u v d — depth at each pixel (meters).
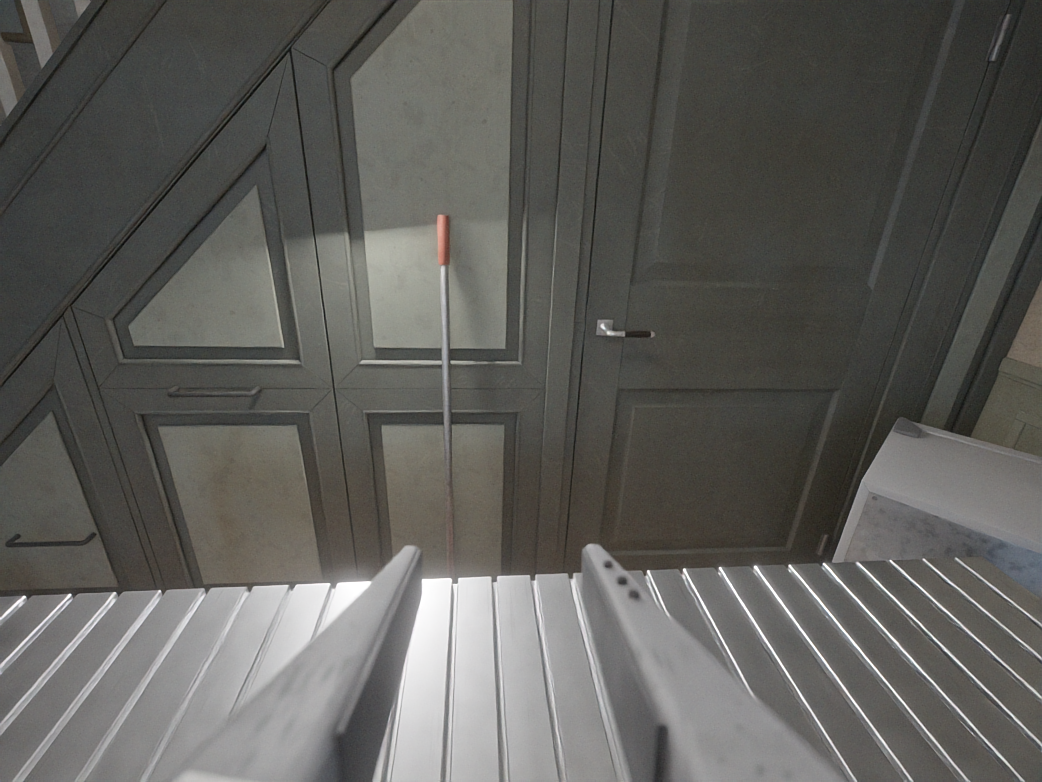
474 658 0.614
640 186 1.239
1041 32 1.161
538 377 1.425
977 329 1.477
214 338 1.313
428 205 1.222
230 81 1.086
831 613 0.698
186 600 0.682
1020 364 1.466
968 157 1.270
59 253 1.198
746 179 1.255
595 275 1.320
